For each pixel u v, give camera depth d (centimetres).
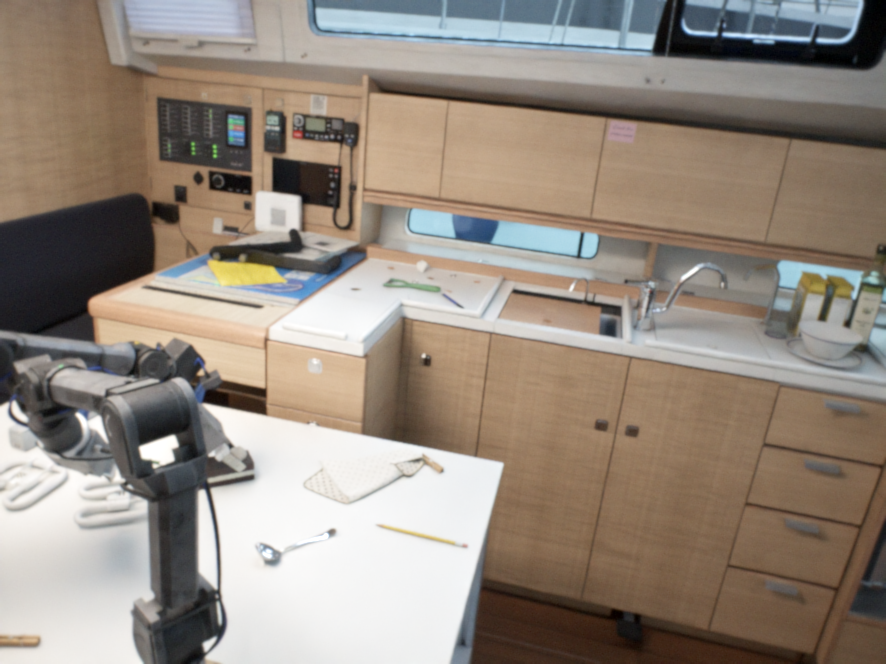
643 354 173.2
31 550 111.3
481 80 203.0
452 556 120.0
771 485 176.5
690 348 170.1
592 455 185.7
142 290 184.6
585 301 205.1
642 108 204.8
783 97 176.7
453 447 195.0
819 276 188.4
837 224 198.6
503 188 218.1
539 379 182.2
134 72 242.8
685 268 233.2
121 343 115.1
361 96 231.1
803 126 196.4
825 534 177.3
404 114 218.0
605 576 197.0
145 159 256.9
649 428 179.4
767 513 179.2
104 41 226.0
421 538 123.8
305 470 140.8
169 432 73.5
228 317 171.9
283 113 237.5
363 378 160.1
